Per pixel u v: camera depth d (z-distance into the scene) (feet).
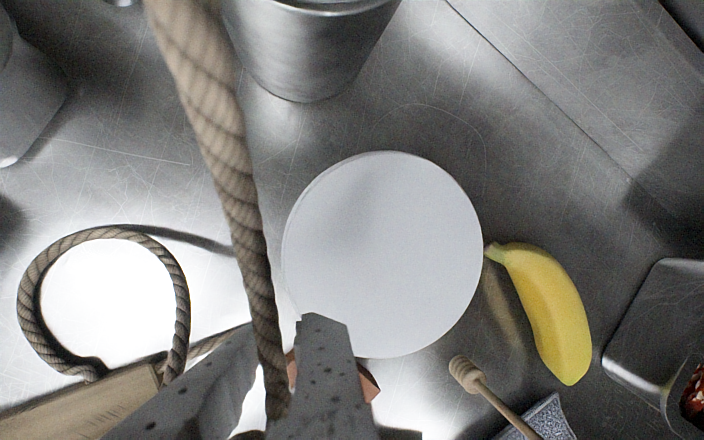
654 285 0.931
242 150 0.173
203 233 0.720
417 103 0.801
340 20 0.393
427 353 0.848
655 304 0.900
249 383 0.307
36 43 0.638
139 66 0.676
